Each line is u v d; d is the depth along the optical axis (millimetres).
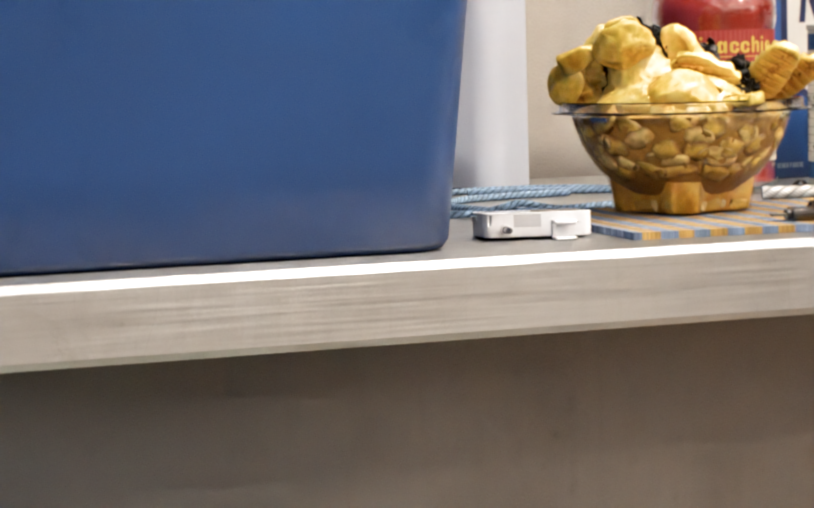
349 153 1161
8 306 1069
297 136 1150
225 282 1104
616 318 1177
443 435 1821
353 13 1150
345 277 1125
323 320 1123
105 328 1086
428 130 1174
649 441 1884
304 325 1120
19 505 1709
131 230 1128
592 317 1172
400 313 1136
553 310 1164
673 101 1302
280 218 1154
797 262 1210
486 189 1617
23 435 1706
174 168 1131
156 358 1098
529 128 1827
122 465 1734
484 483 1837
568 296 1167
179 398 1745
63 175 1112
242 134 1140
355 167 1163
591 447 1866
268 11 1135
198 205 1138
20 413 1704
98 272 1128
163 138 1127
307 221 1159
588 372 1860
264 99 1141
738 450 1913
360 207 1167
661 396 1885
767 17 1561
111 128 1117
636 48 1319
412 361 1808
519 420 1843
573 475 1863
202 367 1749
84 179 1116
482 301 1151
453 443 1825
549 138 1833
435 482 1822
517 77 1661
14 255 1110
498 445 1838
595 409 1865
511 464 1843
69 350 1081
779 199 1445
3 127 1099
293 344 1119
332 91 1153
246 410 1764
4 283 1086
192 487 1754
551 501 1858
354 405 1794
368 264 1133
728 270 1197
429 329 1142
